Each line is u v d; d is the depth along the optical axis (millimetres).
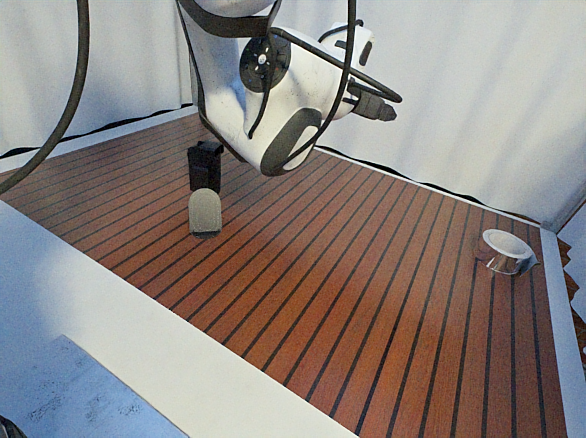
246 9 261
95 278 601
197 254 681
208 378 481
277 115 381
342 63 289
